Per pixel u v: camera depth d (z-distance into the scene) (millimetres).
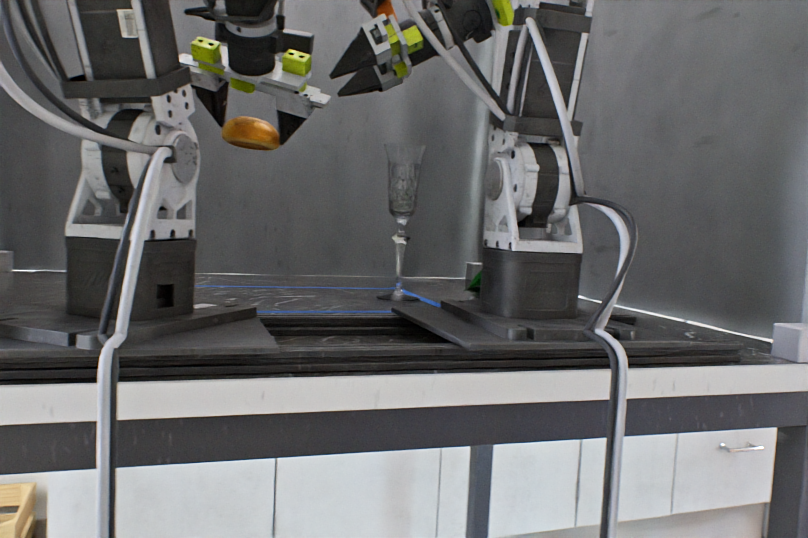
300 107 860
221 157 1384
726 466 2019
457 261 1550
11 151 1267
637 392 656
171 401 529
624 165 1150
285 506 1579
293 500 1584
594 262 1228
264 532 1568
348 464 1622
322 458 1599
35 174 1280
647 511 1935
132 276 475
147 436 536
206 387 536
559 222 738
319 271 1457
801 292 826
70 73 1286
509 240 690
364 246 1484
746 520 2153
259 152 1403
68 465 521
